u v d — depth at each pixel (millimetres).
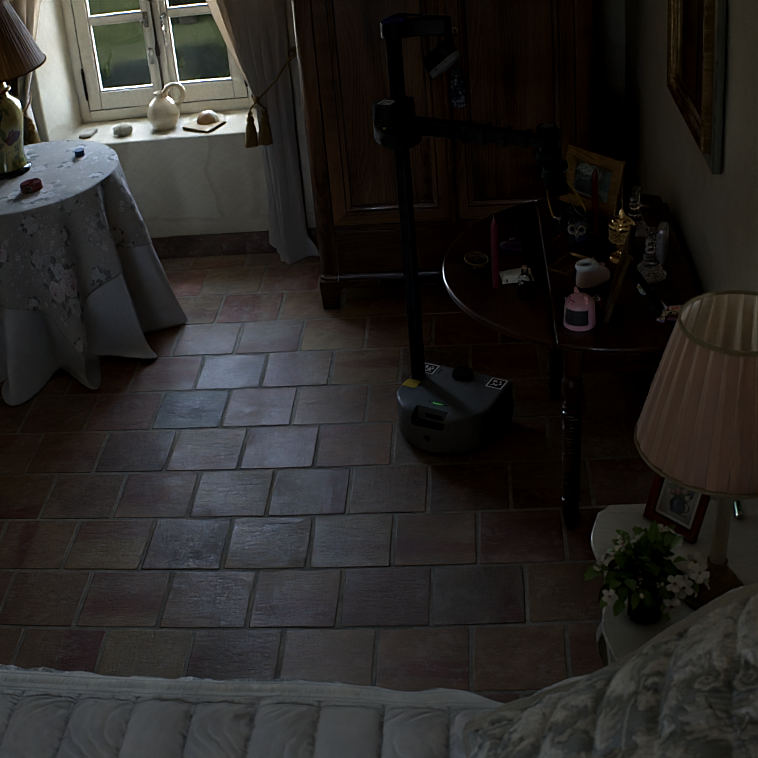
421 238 4685
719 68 2845
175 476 3945
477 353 4481
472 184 4557
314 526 3666
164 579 3494
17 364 4397
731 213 2925
